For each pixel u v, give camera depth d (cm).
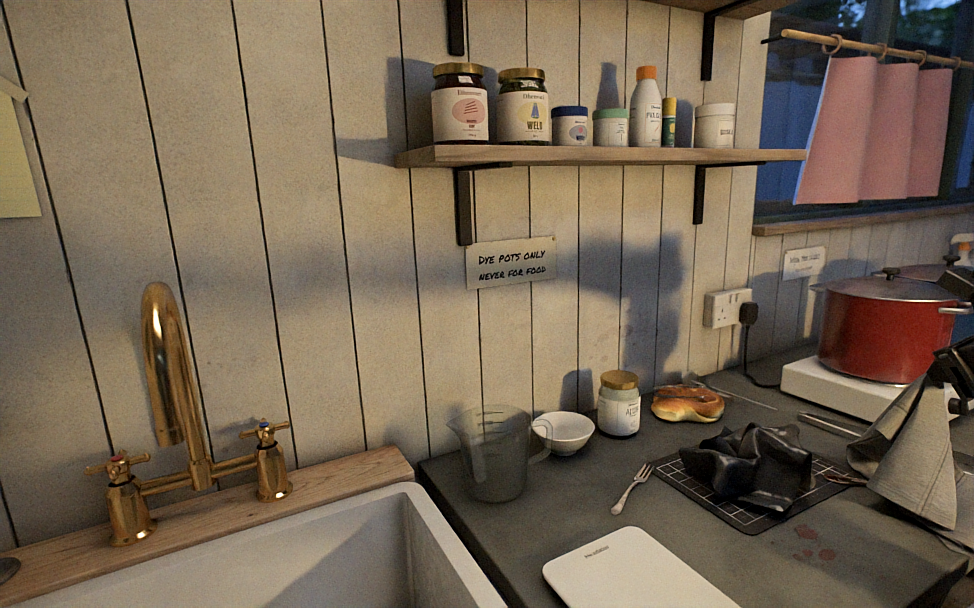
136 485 66.5
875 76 133.2
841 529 72.2
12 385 63.3
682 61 107.0
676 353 124.2
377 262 83.2
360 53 75.7
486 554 69.9
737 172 122.4
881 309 99.3
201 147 68.1
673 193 113.2
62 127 60.9
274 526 70.4
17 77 58.4
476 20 83.4
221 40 66.9
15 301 61.9
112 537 66.5
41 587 59.8
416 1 78.1
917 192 152.6
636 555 65.9
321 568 73.6
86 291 65.1
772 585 62.6
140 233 66.7
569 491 83.3
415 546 76.9
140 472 72.1
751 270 132.5
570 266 102.9
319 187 76.6
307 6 71.0
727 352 134.3
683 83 108.4
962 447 92.8
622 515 76.8
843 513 75.5
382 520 77.1
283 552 70.4
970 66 152.9
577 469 89.7
